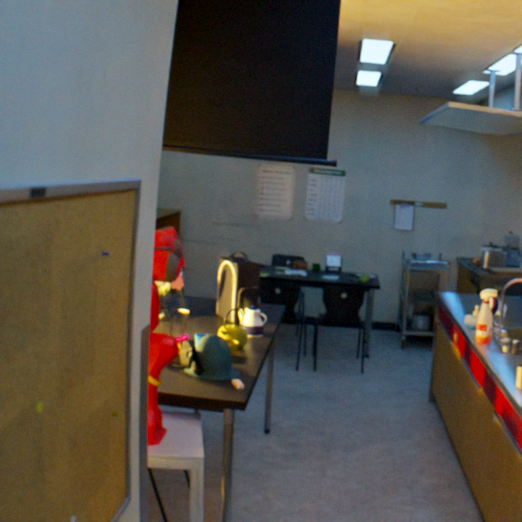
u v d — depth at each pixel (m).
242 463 3.977
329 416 5.024
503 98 7.177
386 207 8.271
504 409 3.225
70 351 1.270
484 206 8.384
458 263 8.259
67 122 1.261
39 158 1.138
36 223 1.108
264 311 4.455
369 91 8.387
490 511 3.221
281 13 2.464
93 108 1.400
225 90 2.418
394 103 8.401
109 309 1.522
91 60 1.366
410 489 3.855
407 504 3.647
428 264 7.845
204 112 2.403
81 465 1.302
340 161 8.272
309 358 6.596
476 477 3.625
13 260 1.017
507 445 3.085
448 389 4.821
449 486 3.931
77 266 1.312
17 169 1.051
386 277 8.188
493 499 3.198
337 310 6.312
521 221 8.409
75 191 1.271
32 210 1.090
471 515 3.549
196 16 2.433
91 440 1.375
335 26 2.478
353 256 8.176
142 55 1.727
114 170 1.567
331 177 8.242
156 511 3.181
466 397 4.160
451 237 8.309
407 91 8.097
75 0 1.248
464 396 4.225
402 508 3.591
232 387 2.849
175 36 2.419
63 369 1.229
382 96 8.396
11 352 1.001
